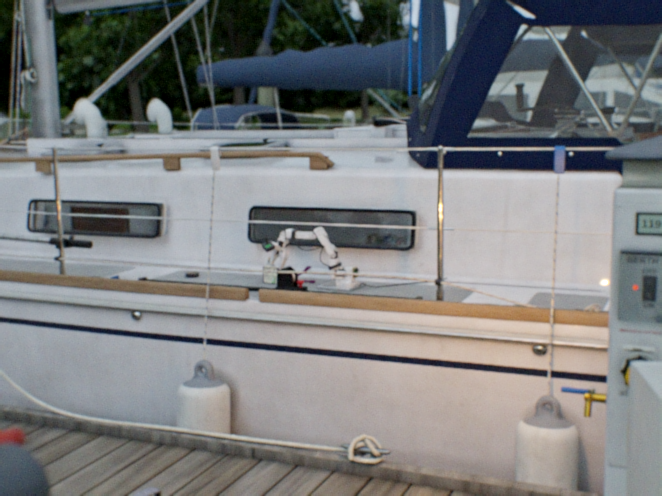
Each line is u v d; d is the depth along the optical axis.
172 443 3.425
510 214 3.735
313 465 3.187
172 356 3.697
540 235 3.686
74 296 3.863
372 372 3.359
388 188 3.945
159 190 4.422
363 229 7.694
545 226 3.679
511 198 3.736
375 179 3.970
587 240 3.614
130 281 3.730
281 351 3.492
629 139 4.784
